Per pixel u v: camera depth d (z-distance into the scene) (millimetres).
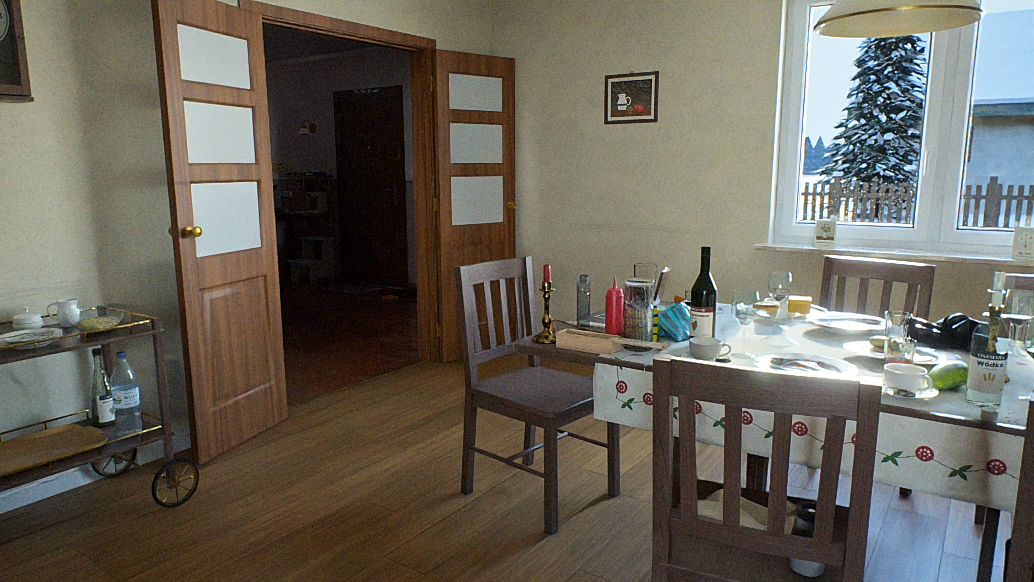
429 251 4593
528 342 2153
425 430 3488
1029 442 1149
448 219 4532
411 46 4234
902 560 2322
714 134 4087
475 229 4680
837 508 1734
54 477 2817
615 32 4343
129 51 2899
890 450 1561
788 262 3955
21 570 2290
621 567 2290
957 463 1489
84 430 2678
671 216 4311
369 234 7703
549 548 2406
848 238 3869
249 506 2715
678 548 1557
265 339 3464
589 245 4669
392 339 5325
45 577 2251
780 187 4035
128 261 2978
